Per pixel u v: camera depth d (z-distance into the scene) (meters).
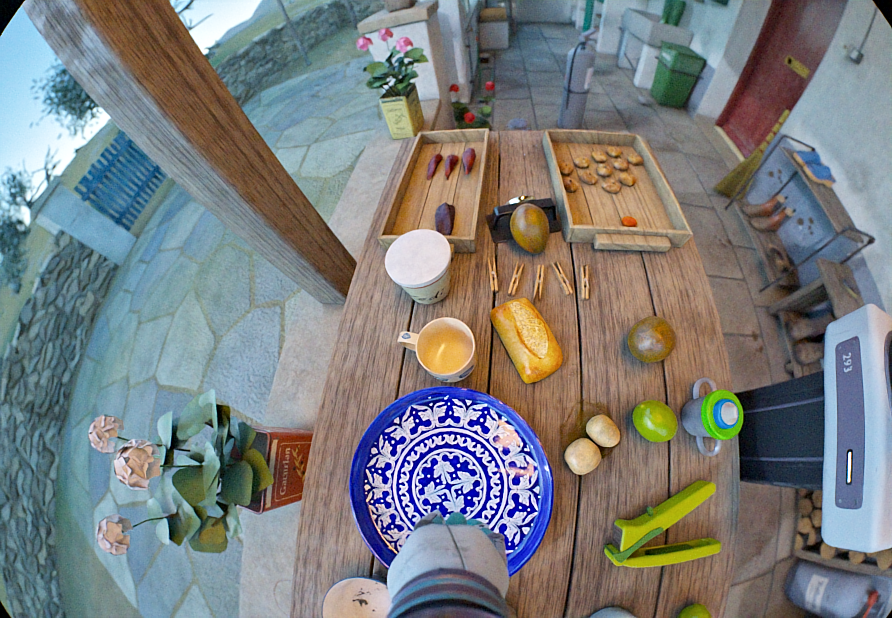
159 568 0.905
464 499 0.339
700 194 1.405
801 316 0.890
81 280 1.927
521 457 0.350
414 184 0.616
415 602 0.076
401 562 0.120
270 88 4.090
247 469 0.321
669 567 0.250
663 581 0.243
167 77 0.169
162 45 0.143
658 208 0.487
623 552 0.254
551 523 0.316
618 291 0.437
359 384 0.444
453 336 0.438
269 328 1.484
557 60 2.515
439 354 0.437
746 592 0.527
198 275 1.860
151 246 2.375
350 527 0.349
